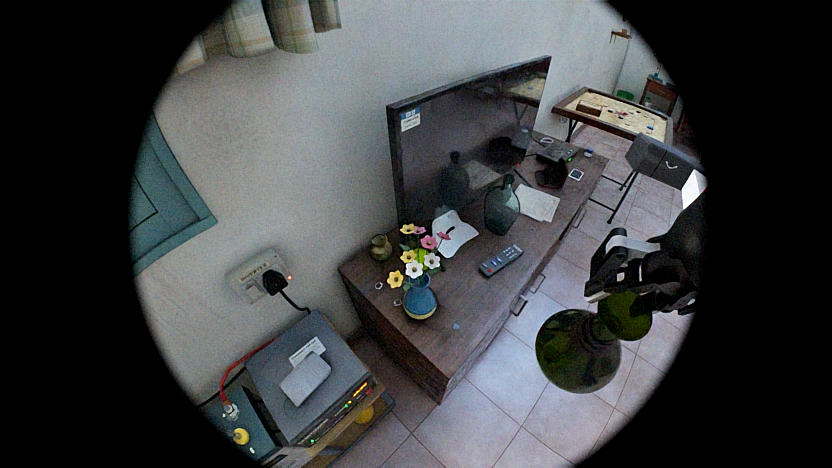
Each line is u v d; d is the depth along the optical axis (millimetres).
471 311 679
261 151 465
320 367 597
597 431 835
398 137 477
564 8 1052
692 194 163
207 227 446
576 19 1212
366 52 518
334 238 731
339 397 566
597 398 932
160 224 384
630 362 1020
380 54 544
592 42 1596
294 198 572
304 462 712
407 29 557
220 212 460
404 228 505
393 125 458
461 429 895
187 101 334
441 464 811
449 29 646
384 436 882
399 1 503
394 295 717
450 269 776
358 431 822
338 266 806
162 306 437
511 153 946
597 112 1402
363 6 457
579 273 1386
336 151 593
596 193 1897
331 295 854
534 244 841
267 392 565
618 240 176
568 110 1418
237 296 576
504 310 679
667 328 1108
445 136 585
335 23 327
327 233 701
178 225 411
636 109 1559
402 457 830
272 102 435
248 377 734
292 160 523
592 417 880
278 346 650
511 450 831
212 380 623
